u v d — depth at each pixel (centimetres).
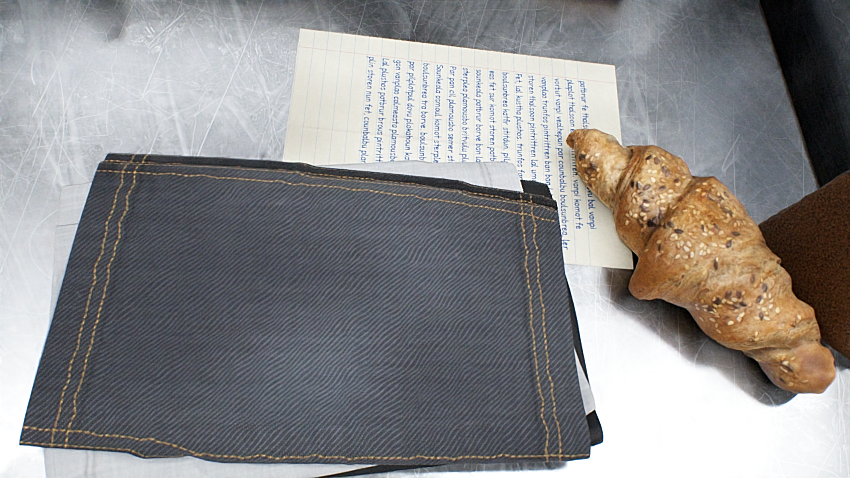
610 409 33.0
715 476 32.4
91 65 36.8
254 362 30.2
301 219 33.3
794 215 34.4
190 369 29.7
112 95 36.2
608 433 32.6
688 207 32.9
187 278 31.4
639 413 33.1
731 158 39.8
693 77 41.9
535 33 41.6
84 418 28.4
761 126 41.1
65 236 32.1
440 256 33.4
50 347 29.4
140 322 30.3
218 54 38.1
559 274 33.9
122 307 30.5
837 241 32.0
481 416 30.3
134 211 32.4
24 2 37.8
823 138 42.9
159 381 29.3
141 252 31.6
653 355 34.4
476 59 40.2
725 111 41.2
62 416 28.3
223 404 29.1
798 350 32.4
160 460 28.7
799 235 34.2
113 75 36.7
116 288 30.8
